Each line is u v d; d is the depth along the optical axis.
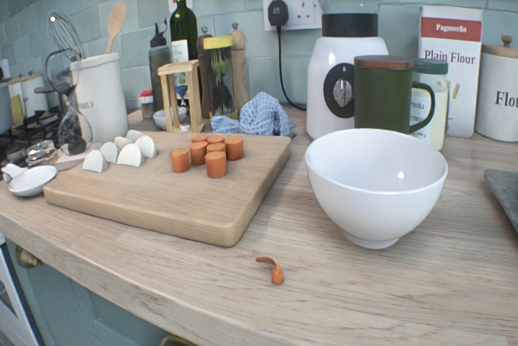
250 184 0.387
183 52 0.756
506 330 0.188
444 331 0.202
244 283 0.277
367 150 0.369
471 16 0.460
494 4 0.528
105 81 0.641
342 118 0.490
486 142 0.501
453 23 0.479
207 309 0.253
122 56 1.011
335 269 0.280
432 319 0.214
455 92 0.514
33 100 1.164
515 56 0.444
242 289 0.270
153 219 0.351
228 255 0.313
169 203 0.363
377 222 0.251
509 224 0.293
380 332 0.214
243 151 0.484
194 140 0.474
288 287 0.267
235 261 0.304
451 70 0.507
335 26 0.482
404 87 0.372
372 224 0.255
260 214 0.373
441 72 0.428
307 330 0.226
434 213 0.334
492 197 0.345
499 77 0.474
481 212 0.321
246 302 0.257
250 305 0.254
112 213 0.379
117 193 0.398
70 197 0.410
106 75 0.640
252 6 0.771
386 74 0.368
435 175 0.291
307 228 0.340
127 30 0.966
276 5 0.690
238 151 0.453
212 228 0.321
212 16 0.828
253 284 0.275
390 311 0.229
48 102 1.296
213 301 0.260
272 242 0.325
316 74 0.508
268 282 0.275
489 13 0.539
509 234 0.279
